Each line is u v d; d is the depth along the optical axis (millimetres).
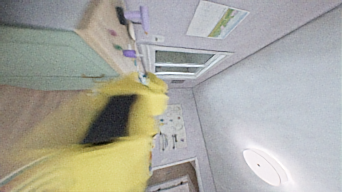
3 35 225
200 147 2431
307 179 817
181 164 3592
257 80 1181
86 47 288
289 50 895
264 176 1027
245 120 1358
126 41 543
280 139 984
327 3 634
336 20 662
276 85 1000
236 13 647
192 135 2521
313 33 758
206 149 2442
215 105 2016
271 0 584
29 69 387
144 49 945
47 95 826
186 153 2300
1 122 574
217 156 2014
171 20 663
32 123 718
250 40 957
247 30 817
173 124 2516
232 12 638
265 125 1113
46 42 256
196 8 592
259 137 1183
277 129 1005
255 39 947
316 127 761
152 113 94
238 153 1495
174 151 2262
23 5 236
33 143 720
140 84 81
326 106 713
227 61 1402
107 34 315
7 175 589
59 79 520
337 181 681
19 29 213
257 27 793
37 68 384
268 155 1057
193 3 564
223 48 1058
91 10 256
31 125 712
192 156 2299
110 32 325
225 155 1779
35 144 732
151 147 2195
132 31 650
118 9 394
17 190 627
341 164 664
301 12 686
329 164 710
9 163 599
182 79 2149
